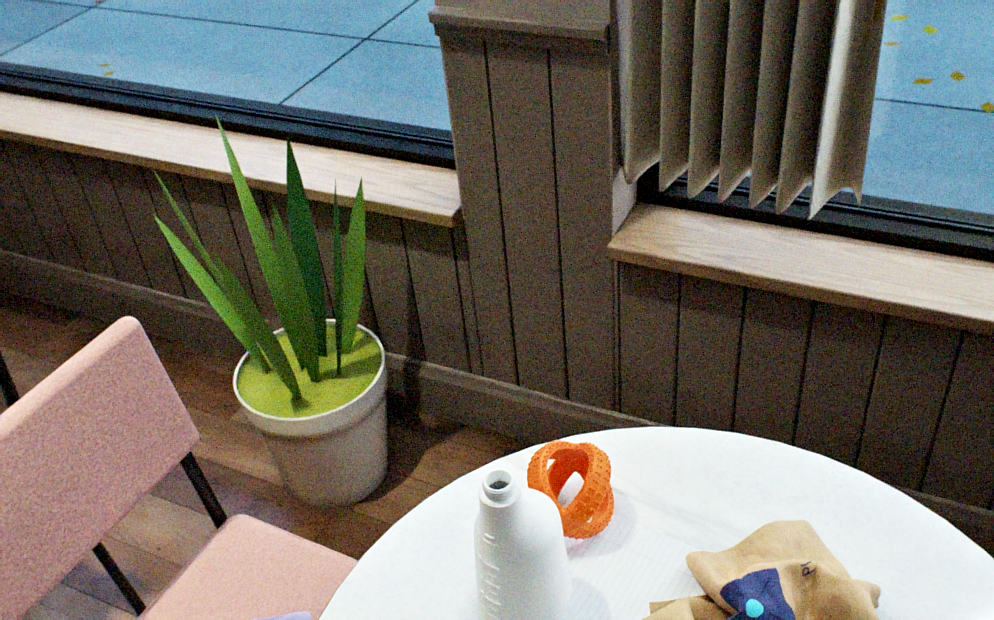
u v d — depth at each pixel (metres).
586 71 1.535
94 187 2.310
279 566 1.355
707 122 1.522
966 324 1.465
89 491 1.199
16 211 2.527
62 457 1.161
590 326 1.863
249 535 1.403
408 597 0.953
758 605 0.827
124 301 2.525
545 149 1.661
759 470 1.039
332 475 1.950
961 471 1.679
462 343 2.058
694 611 0.871
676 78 1.503
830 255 1.604
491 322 1.979
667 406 1.900
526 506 0.827
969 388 1.572
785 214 1.672
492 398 2.097
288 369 1.800
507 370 2.046
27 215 2.515
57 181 2.363
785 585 0.852
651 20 1.491
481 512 0.812
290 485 2.019
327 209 1.994
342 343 1.964
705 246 1.655
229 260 2.246
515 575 0.837
